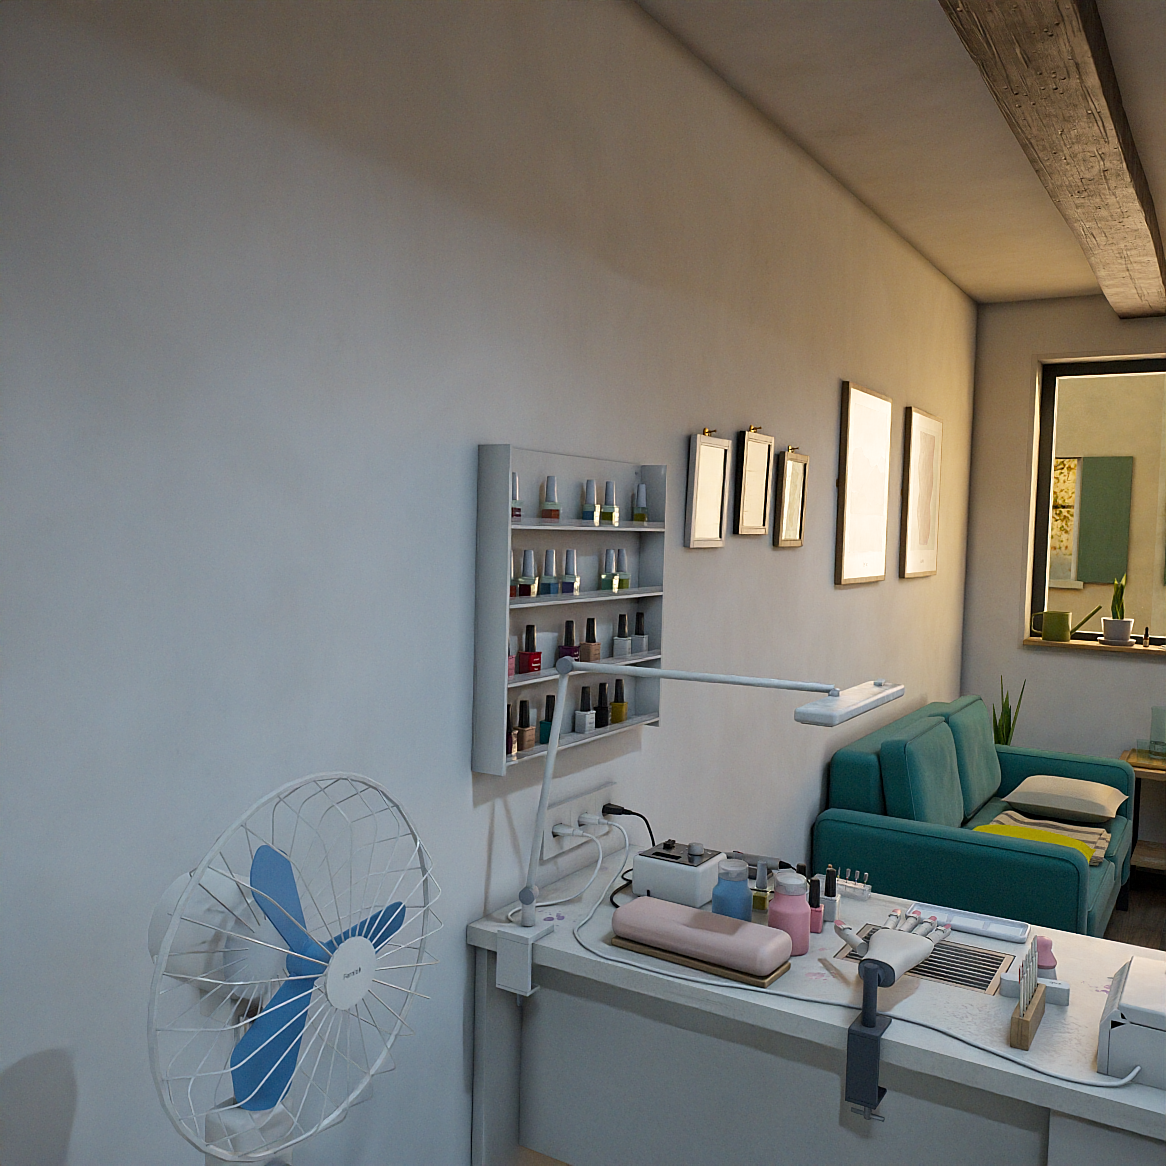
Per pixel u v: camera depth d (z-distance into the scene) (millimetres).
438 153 1588
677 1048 1694
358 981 982
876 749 3238
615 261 2038
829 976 1578
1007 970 1624
